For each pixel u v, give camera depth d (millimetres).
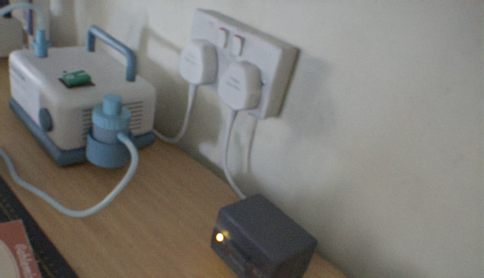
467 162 359
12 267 334
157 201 495
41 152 532
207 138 596
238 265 411
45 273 372
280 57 433
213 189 540
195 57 490
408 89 380
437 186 383
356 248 463
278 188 522
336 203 466
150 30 626
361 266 465
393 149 404
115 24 689
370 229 444
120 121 465
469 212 369
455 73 349
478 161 353
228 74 459
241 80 447
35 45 534
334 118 441
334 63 425
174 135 651
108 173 523
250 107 460
